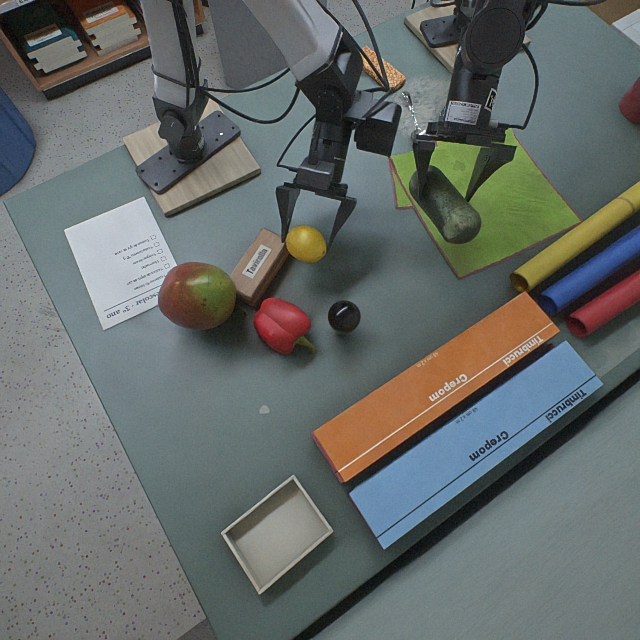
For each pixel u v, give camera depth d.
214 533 0.597
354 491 0.579
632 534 0.338
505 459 0.635
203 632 1.347
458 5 0.485
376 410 0.615
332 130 0.614
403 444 0.641
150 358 0.680
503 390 0.628
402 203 0.781
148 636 1.342
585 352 0.693
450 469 0.590
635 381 0.718
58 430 1.548
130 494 1.479
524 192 0.792
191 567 0.583
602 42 0.929
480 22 0.433
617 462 0.475
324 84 0.539
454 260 0.743
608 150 0.830
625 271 0.743
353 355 0.686
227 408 0.655
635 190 0.753
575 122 0.853
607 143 0.836
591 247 0.758
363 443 0.600
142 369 0.673
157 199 0.763
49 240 0.748
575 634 0.279
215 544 0.592
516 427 0.610
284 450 0.635
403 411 0.615
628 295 0.683
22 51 2.018
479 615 0.371
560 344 0.653
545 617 0.313
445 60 0.887
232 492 0.615
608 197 0.794
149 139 0.807
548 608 0.320
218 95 2.087
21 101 2.058
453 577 0.474
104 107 2.052
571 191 0.797
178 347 0.686
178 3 0.486
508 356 0.645
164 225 0.761
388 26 0.936
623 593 0.285
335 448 0.597
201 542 0.593
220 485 0.618
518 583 0.378
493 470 0.630
